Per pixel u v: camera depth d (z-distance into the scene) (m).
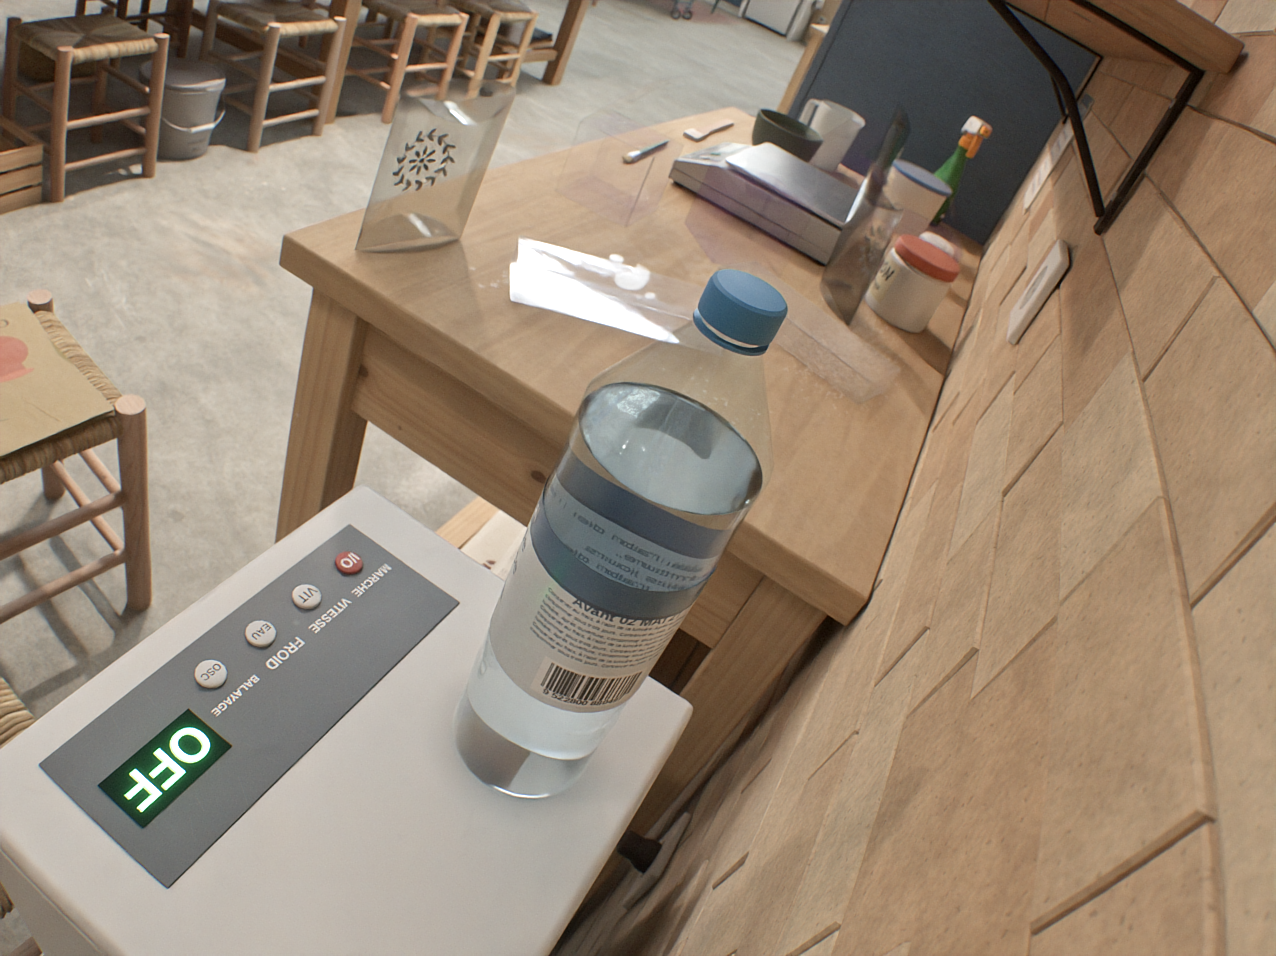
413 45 4.207
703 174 1.179
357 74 3.226
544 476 0.787
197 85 2.349
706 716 0.810
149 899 0.363
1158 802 0.161
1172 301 0.342
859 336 1.035
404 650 0.537
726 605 0.764
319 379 0.834
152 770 0.412
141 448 1.127
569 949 1.064
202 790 0.416
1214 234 0.327
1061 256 0.643
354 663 0.515
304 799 0.438
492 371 0.709
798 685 0.733
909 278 1.067
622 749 0.542
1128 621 0.227
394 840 0.440
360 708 0.495
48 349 1.098
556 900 0.448
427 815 0.459
